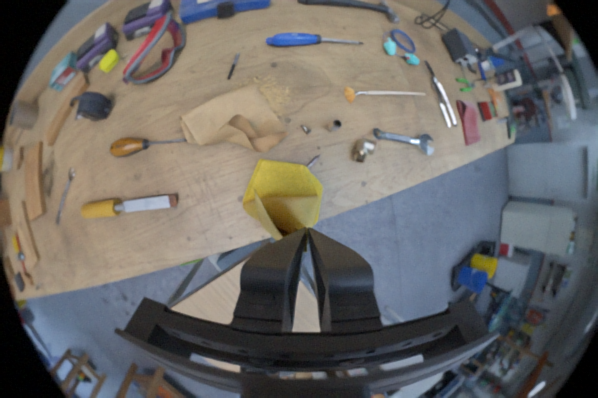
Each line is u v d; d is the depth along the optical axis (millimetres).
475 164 1895
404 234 1540
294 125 306
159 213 251
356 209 1370
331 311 59
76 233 178
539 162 1670
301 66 297
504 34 323
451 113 417
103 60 144
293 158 310
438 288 1846
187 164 261
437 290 1845
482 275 1494
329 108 320
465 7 286
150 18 151
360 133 342
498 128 576
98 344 677
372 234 1433
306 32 291
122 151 195
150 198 229
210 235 281
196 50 235
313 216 218
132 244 234
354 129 338
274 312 58
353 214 1366
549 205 1504
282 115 298
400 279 1595
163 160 246
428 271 1722
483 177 2004
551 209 1390
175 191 258
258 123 285
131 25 136
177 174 257
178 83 236
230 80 265
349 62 323
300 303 478
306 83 304
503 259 2456
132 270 234
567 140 867
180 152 255
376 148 355
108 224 214
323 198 331
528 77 720
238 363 57
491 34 391
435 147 409
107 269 212
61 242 153
